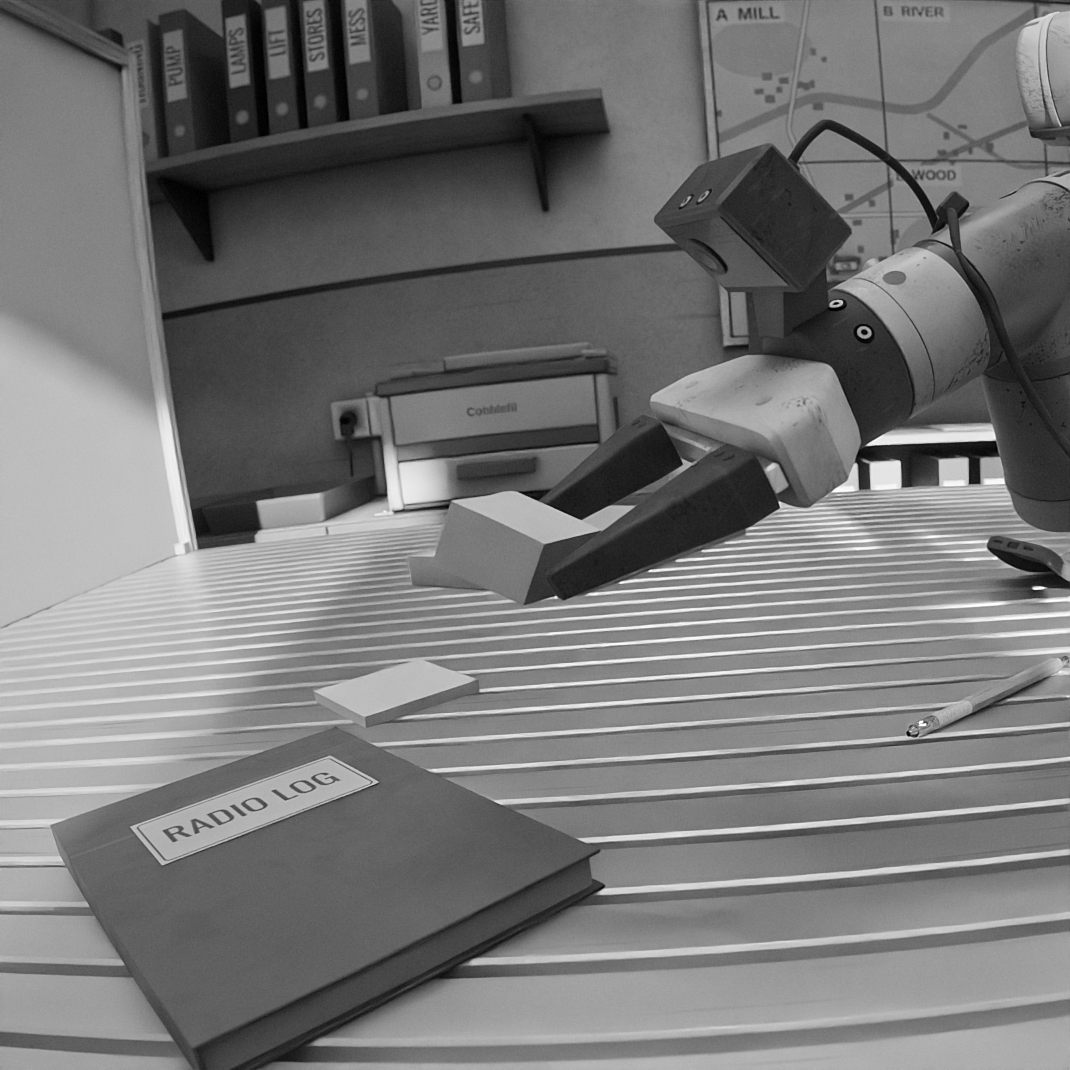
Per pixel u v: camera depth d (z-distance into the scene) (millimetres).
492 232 1927
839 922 298
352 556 1109
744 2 1761
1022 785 381
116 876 320
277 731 515
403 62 1780
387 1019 263
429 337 1995
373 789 388
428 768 448
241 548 1295
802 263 314
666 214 338
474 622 727
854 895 313
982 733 442
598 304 1982
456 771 446
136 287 1188
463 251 1939
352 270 1943
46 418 994
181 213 1758
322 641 720
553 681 567
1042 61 420
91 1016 263
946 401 2059
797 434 305
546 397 1606
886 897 310
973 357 358
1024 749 416
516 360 1893
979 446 2075
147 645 761
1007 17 1767
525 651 640
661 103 1846
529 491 1655
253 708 565
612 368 1819
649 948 293
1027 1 1754
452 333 1994
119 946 284
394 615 775
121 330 1154
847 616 661
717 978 275
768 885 329
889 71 1810
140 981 268
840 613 675
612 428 1632
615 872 341
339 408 1990
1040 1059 226
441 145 1812
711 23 1775
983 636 596
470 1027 258
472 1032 256
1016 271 349
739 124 1847
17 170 905
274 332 1978
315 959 266
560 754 454
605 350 1670
